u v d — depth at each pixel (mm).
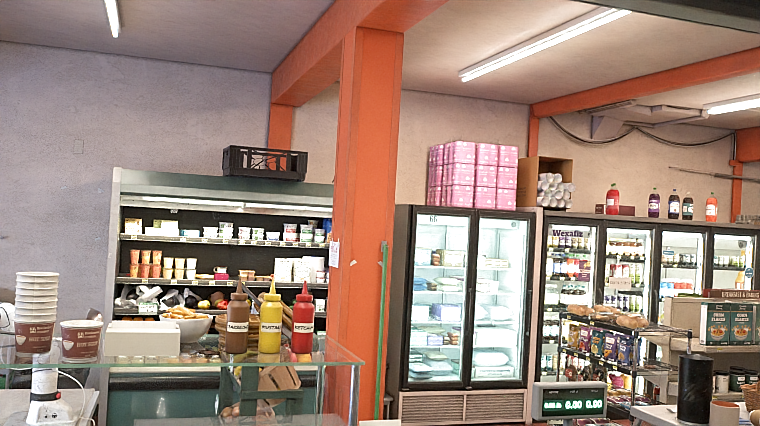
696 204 8031
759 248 7364
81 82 5989
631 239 7068
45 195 5902
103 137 6045
